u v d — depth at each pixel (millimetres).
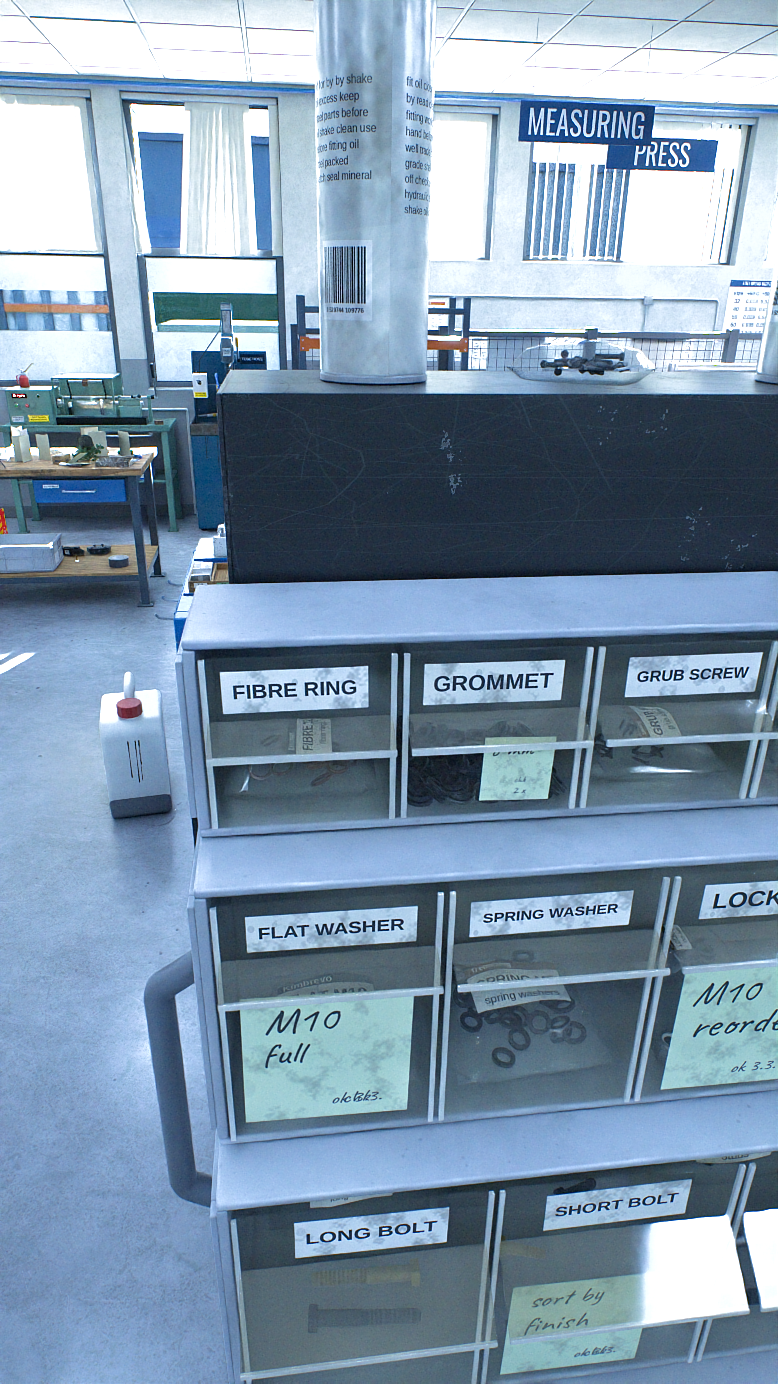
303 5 4609
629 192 7011
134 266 6764
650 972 440
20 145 6392
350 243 469
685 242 7239
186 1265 1781
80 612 5324
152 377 6819
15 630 5031
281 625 424
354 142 449
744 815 481
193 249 6807
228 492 469
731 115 6835
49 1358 1623
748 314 7489
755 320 7517
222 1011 416
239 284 7021
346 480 474
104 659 4660
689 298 7359
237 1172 476
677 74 5922
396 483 478
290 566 490
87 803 3363
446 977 451
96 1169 1972
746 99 6641
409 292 483
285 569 490
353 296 479
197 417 7238
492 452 477
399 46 432
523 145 6745
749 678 446
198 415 6756
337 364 499
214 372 7107
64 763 3642
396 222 465
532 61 5653
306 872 428
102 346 7089
